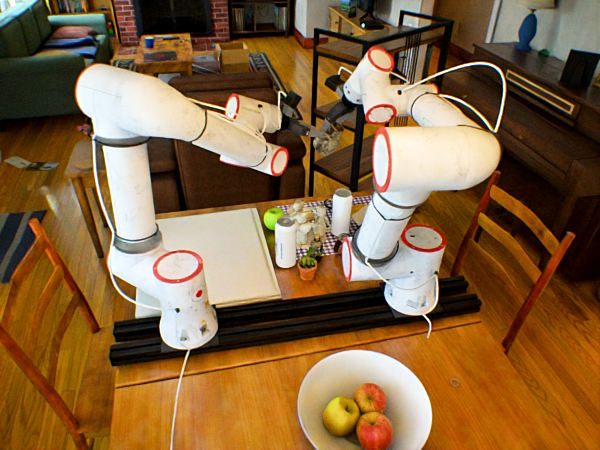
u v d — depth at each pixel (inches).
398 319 49.53
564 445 38.86
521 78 104.63
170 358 45.40
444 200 125.99
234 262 56.04
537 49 119.19
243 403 41.66
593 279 100.73
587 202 91.42
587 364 81.79
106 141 36.15
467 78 116.64
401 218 35.98
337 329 48.19
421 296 47.60
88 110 35.82
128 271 42.94
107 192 125.23
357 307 51.33
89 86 34.69
